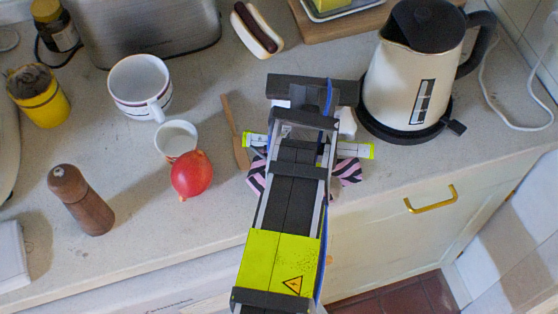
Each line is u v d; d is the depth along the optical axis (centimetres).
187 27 97.9
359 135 94.9
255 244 49.3
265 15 110.0
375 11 107.2
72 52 104.6
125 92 98.3
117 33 94.0
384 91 86.6
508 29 106.2
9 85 90.2
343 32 105.0
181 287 87.3
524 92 99.3
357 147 72.6
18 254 82.4
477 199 117.5
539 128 94.5
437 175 90.7
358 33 106.6
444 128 95.5
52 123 95.1
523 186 117.0
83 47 106.1
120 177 91.2
